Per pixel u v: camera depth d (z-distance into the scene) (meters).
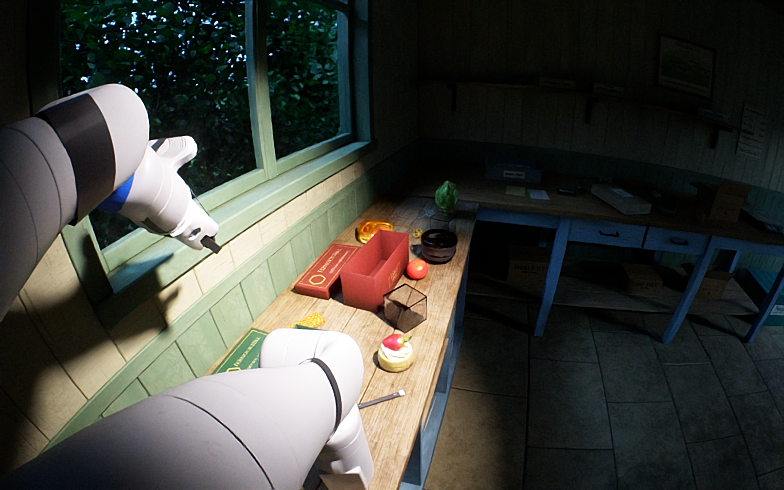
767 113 1.363
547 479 1.025
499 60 1.871
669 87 1.594
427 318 0.814
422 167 2.131
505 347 1.788
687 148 1.724
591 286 1.909
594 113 1.845
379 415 0.548
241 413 0.117
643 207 1.438
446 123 2.137
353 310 0.837
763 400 1.013
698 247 1.368
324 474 0.354
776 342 1.364
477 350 1.776
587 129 1.902
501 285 1.959
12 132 0.057
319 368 0.224
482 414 1.377
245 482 0.085
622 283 1.894
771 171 1.513
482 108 2.034
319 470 0.358
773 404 0.953
